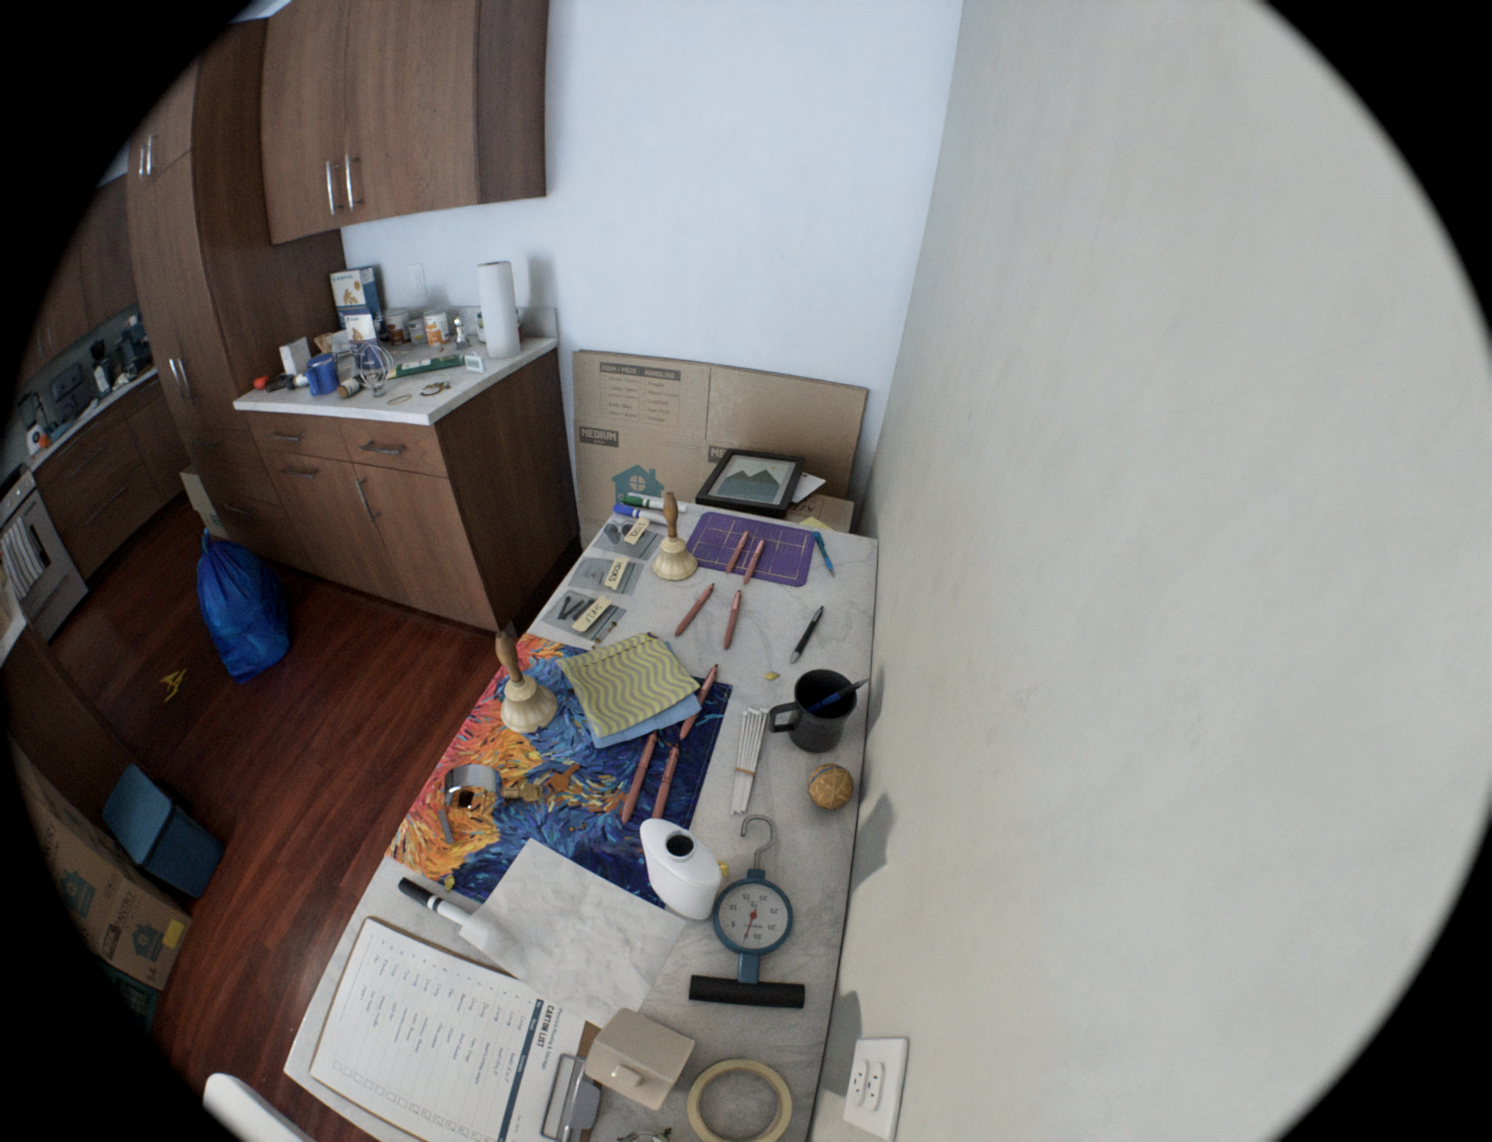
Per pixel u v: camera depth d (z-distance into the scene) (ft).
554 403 5.459
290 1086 1.823
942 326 2.351
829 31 2.824
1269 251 0.324
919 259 3.891
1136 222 0.599
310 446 4.152
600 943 1.544
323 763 4.180
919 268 3.795
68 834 1.314
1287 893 0.229
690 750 2.189
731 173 3.786
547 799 1.938
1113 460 0.667
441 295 4.961
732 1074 1.252
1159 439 0.551
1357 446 0.243
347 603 5.837
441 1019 1.219
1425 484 0.173
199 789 3.519
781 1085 1.183
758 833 1.933
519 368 4.638
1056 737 0.687
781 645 2.698
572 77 3.310
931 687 1.442
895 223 3.815
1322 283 0.259
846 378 4.842
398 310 4.847
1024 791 0.738
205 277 2.980
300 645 5.212
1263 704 0.323
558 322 5.001
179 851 2.582
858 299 4.323
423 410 3.591
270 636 4.835
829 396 4.852
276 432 4.080
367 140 2.912
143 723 3.779
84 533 4.609
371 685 4.985
